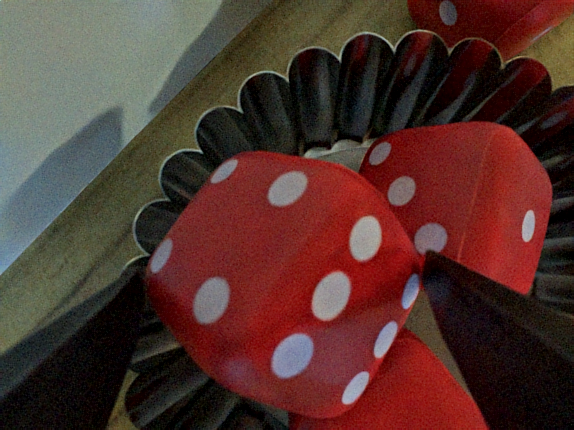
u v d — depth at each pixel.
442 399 0.110
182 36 0.147
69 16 0.101
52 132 0.130
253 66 0.179
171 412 0.122
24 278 0.171
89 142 0.151
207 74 0.179
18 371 0.057
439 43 0.122
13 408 0.054
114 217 0.174
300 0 0.182
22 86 0.106
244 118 0.122
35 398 0.058
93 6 0.105
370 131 0.170
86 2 0.102
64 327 0.069
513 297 0.070
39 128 0.123
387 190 0.124
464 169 0.105
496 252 0.103
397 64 0.133
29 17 0.092
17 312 0.170
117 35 0.120
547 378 0.057
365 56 0.129
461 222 0.102
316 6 0.182
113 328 0.080
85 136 0.146
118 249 0.173
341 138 0.175
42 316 0.170
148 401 0.120
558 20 0.142
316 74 0.131
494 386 0.071
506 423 0.068
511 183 0.103
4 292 0.171
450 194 0.106
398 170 0.123
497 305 0.067
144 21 0.125
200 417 0.139
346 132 0.171
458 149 0.108
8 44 0.093
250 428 0.156
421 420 0.109
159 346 0.130
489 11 0.133
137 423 0.112
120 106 0.150
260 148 0.147
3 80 0.100
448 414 0.109
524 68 0.124
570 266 0.152
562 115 0.130
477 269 0.102
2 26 0.088
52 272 0.172
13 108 0.109
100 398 0.075
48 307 0.170
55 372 0.063
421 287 0.116
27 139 0.123
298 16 0.181
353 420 0.109
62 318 0.073
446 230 0.104
